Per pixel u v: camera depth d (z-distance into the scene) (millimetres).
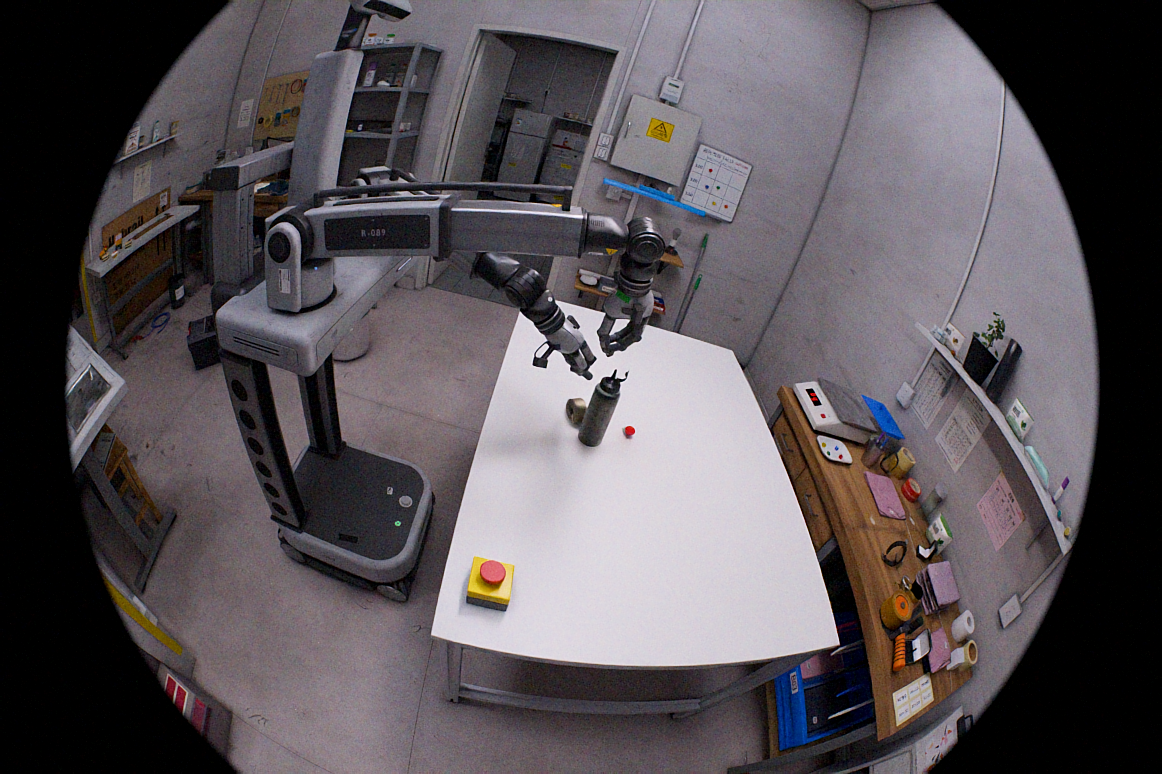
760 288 2876
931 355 1316
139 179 1089
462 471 1841
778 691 1070
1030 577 445
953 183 1103
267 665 786
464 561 671
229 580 953
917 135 1313
